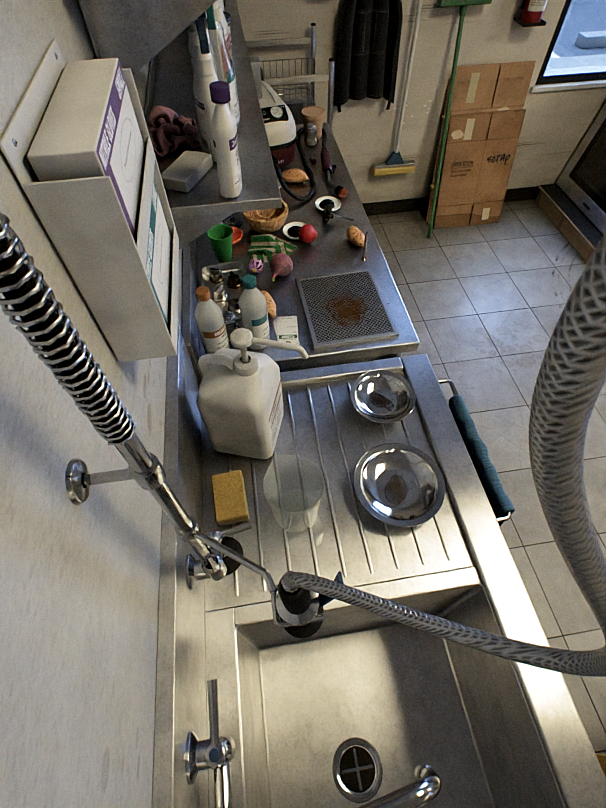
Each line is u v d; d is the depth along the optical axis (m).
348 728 1.002
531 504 1.890
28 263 0.238
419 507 0.943
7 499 0.325
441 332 2.483
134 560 0.573
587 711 1.470
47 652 0.350
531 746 0.751
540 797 0.742
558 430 0.111
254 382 0.851
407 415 1.058
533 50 2.464
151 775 0.533
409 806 0.479
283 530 0.931
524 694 0.757
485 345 2.423
